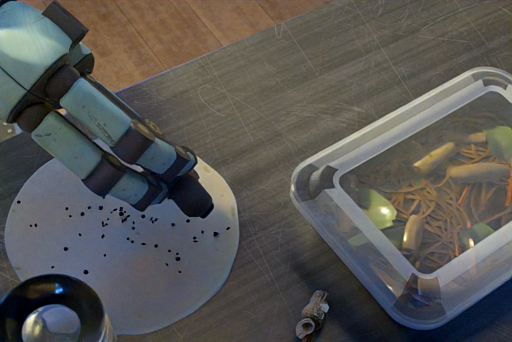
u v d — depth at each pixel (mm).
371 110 793
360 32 849
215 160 754
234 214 720
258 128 776
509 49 845
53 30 628
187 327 664
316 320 656
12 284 678
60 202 722
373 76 817
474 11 873
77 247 699
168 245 704
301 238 713
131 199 645
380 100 801
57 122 611
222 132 772
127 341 655
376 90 807
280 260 701
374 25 855
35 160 746
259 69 816
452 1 880
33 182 729
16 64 595
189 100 791
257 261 699
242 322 668
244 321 669
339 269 698
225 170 749
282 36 841
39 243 699
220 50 828
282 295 683
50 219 713
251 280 689
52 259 692
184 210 672
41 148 754
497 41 851
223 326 666
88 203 723
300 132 776
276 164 755
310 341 650
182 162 647
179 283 685
